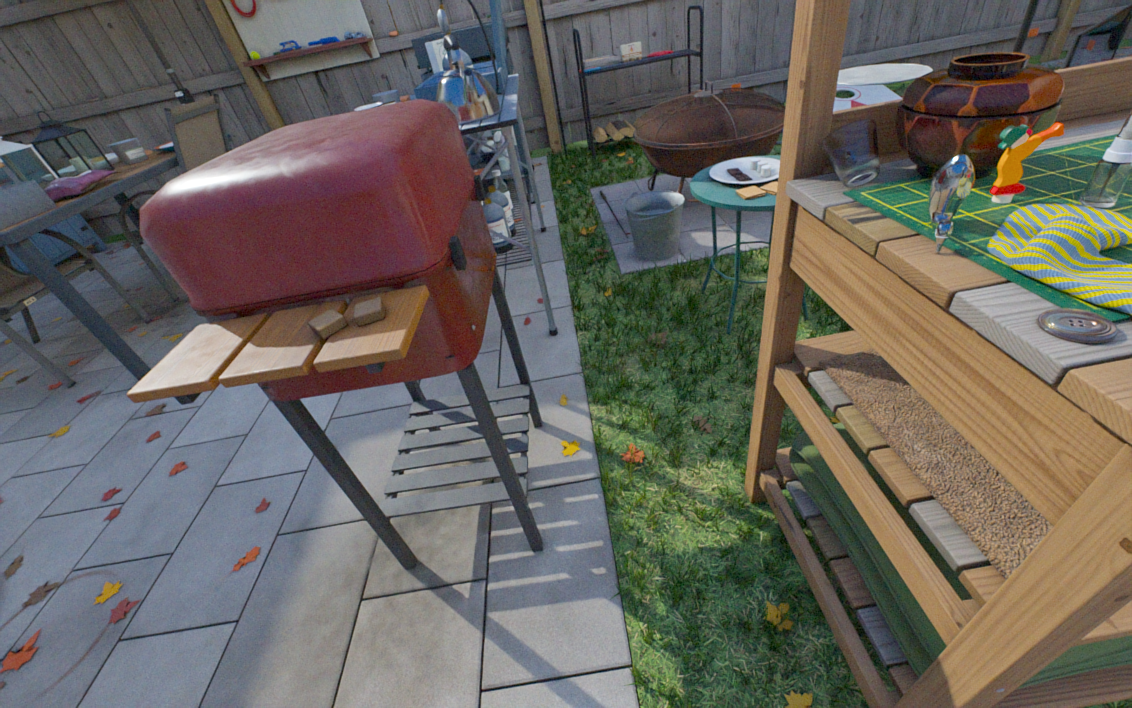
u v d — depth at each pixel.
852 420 0.690
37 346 2.505
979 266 0.406
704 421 1.327
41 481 1.592
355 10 3.218
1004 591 0.398
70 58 3.259
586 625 0.951
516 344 1.220
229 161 0.608
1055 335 0.325
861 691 0.772
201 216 0.557
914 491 0.587
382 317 0.558
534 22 3.333
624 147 3.653
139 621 1.115
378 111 0.751
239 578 1.166
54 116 3.427
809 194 0.582
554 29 3.444
